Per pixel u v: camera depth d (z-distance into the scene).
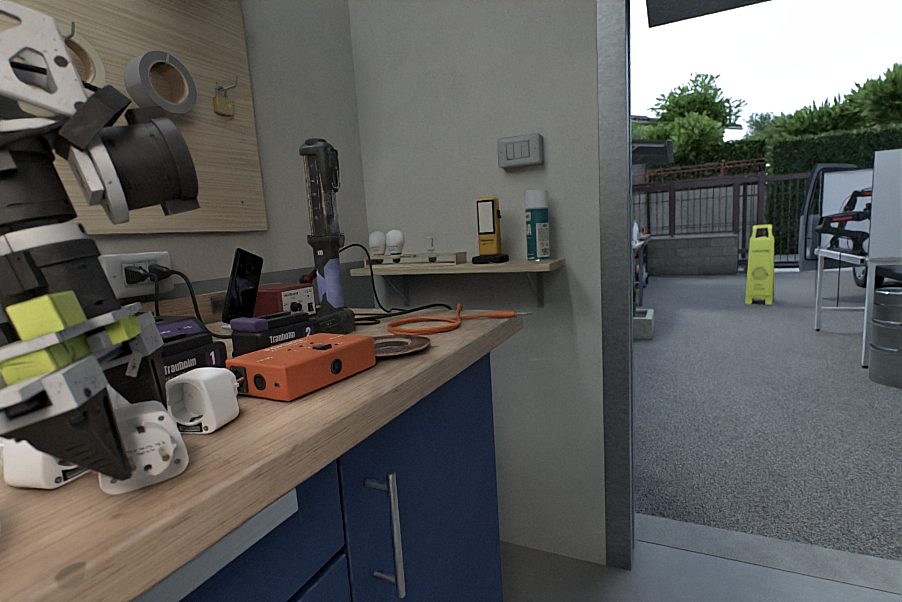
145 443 0.324
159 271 0.920
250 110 1.167
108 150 0.308
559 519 1.531
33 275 0.276
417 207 1.574
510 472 1.580
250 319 0.699
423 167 1.542
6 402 0.226
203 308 1.069
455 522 0.837
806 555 1.473
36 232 0.284
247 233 1.202
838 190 4.070
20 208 0.280
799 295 6.179
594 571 1.464
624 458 1.410
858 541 1.524
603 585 1.405
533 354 1.481
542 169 1.380
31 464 0.337
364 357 0.604
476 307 1.539
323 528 0.522
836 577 1.377
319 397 0.515
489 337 0.819
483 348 0.794
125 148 0.314
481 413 0.947
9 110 0.318
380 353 0.648
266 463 0.373
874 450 2.092
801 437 2.256
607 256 1.340
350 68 1.578
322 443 0.432
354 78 1.597
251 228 1.171
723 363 3.483
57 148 0.318
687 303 6.103
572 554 1.531
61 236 0.294
